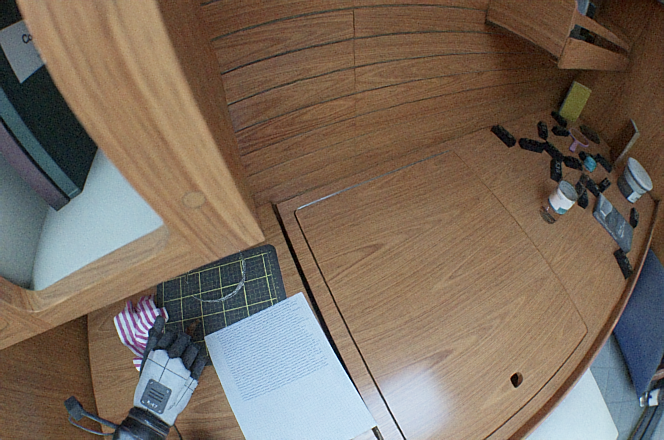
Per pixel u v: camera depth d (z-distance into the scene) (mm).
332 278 498
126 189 139
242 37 298
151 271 116
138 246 113
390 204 588
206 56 146
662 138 387
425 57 448
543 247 486
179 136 73
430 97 552
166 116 66
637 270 362
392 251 521
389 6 337
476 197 582
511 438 267
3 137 68
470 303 441
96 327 416
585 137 708
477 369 367
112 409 308
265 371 383
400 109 541
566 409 298
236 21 275
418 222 555
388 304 459
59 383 240
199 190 94
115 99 52
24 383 149
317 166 578
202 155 83
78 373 310
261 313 442
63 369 272
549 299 415
